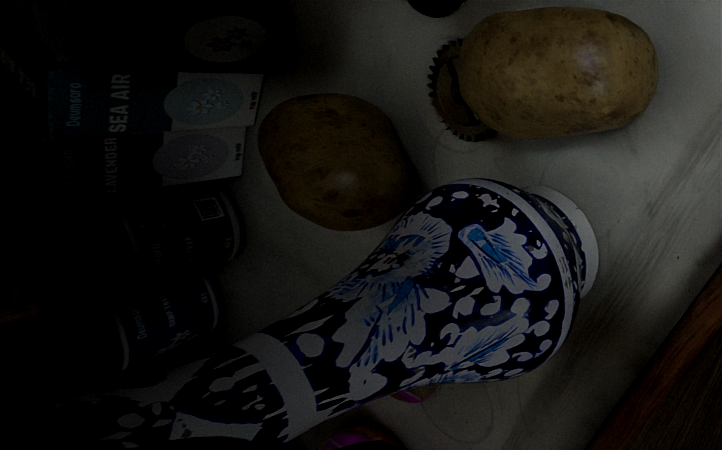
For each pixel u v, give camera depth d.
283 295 0.411
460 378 0.201
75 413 0.107
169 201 0.370
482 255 0.196
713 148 0.234
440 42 0.286
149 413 0.116
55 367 0.416
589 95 0.182
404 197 0.288
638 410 0.242
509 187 0.227
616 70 0.183
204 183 0.400
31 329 0.428
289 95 0.351
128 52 0.274
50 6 0.243
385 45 0.303
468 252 0.195
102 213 0.332
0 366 0.398
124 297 0.351
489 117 0.200
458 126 0.289
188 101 0.325
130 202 0.351
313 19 0.324
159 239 0.357
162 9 0.269
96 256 0.338
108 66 0.282
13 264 0.391
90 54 0.262
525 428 0.329
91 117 0.288
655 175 0.250
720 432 0.761
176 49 0.291
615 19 0.188
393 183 0.275
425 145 0.309
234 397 0.130
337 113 0.271
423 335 0.175
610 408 0.296
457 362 0.190
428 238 0.195
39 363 0.412
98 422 0.108
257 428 0.133
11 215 0.371
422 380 0.183
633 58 0.189
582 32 0.177
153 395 0.120
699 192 0.242
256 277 0.422
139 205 0.353
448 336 0.183
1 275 0.389
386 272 0.180
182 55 0.297
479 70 0.184
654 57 0.207
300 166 0.249
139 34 0.271
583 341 0.293
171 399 0.121
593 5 0.243
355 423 0.411
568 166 0.269
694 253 0.250
